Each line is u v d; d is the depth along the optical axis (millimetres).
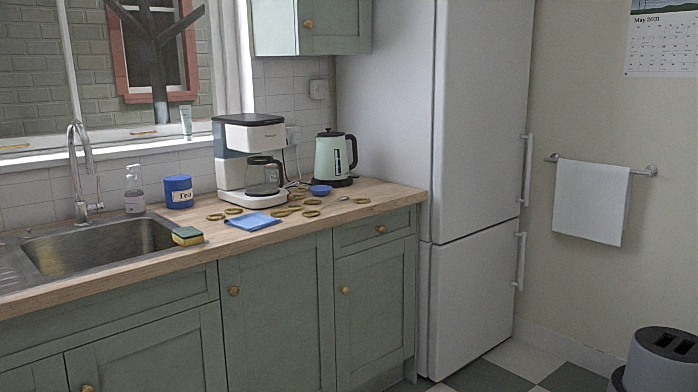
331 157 2161
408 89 2113
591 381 2362
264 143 1841
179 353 1558
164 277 1475
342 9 2050
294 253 1768
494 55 2142
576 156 2318
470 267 2307
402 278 2181
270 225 1700
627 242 2218
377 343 2149
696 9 1889
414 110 2109
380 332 2149
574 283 2433
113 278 1341
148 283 1447
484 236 2336
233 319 1653
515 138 2359
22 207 1719
